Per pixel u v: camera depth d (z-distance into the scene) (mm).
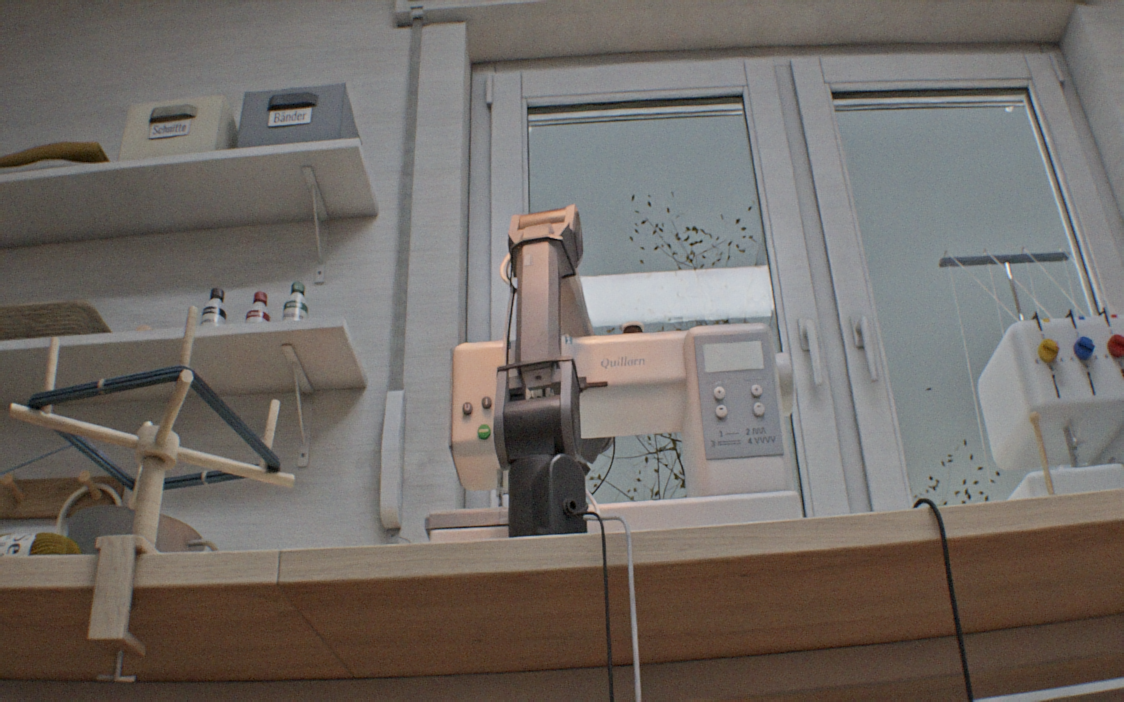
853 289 2050
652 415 1157
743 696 1085
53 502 1745
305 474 1780
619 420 1162
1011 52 2376
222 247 2011
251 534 1730
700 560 837
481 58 2380
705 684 1083
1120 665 1350
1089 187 2161
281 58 2248
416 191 2061
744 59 2370
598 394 1122
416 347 1894
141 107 1953
